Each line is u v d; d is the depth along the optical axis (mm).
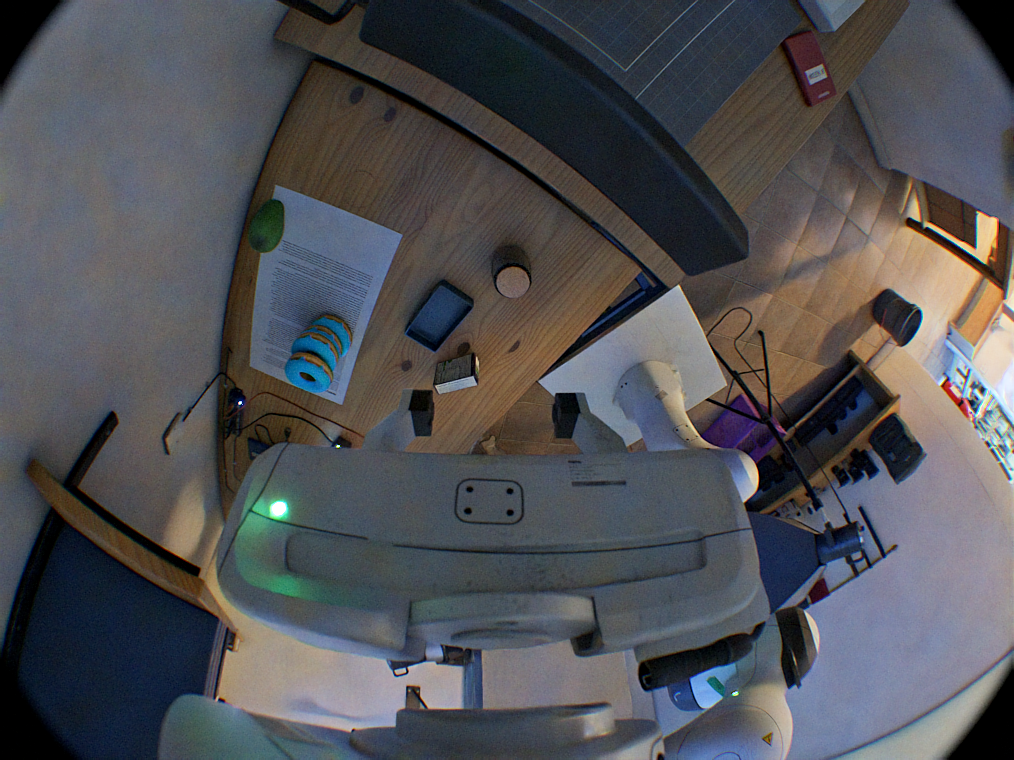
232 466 969
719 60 249
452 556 99
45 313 116
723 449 554
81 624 104
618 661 1976
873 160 890
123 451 331
